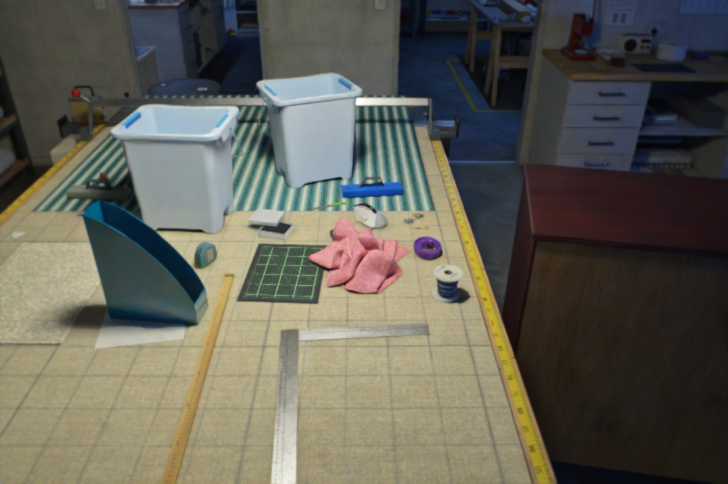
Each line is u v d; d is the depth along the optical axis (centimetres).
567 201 175.9
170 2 570.1
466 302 157.0
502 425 120.7
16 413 122.3
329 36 410.1
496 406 125.2
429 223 194.4
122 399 126.1
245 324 148.5
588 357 177.5
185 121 192.4
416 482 108.8
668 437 188.0
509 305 208.1
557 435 196.3
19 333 143.9
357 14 402.8
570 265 162.7
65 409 123.4
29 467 110.7
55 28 404.3
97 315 151.1
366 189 209.3
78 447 114.9
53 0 394.8
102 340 142.5
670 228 162.1
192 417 121.1
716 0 399.7
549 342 177.3
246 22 886.1
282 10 400.7
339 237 178.0
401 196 211.3
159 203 182.7
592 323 171.1
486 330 147.1
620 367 177.3
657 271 158.7
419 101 258.0
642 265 158.6
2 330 144.8
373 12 402.2
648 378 177.5
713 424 182.0
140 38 578.2
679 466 193.6
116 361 136.3
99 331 145.6
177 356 138.0
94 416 121.9
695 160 427.6
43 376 131.8
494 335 145.4
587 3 400.6
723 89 393.5
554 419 192.9
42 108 433.6
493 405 125.4
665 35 412.1
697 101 420.8
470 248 180.9
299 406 124.9
